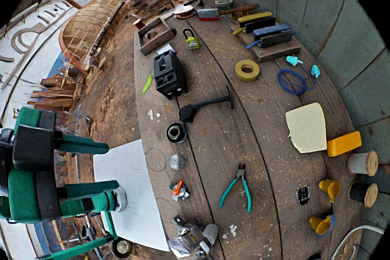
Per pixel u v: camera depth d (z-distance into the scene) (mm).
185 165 347
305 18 170
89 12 2074
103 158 681
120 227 556
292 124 244
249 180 277
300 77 244
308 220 186
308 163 220
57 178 2653
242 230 256
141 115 443
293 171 235
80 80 2998
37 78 2236
